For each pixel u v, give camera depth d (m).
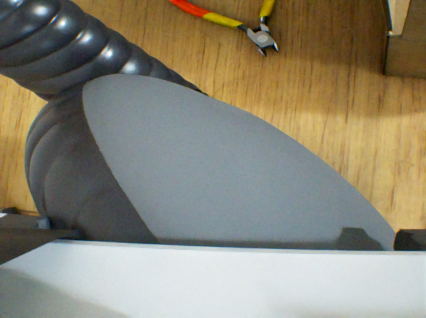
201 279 0.058
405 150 0.406
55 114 0.139
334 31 0.424
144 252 0.068
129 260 0.064
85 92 0.147
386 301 0.052
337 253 0.070
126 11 0.468
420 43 0.307
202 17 0.445
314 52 0.427
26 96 0.485
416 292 0.055
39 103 0.481
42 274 0.058
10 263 0.061
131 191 0.111
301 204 0.127
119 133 0.124
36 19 0.175
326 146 0.420
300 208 0.125
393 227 0.403
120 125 0.126
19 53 0.187
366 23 0.419
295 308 0.051
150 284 0.056
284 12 0.435
